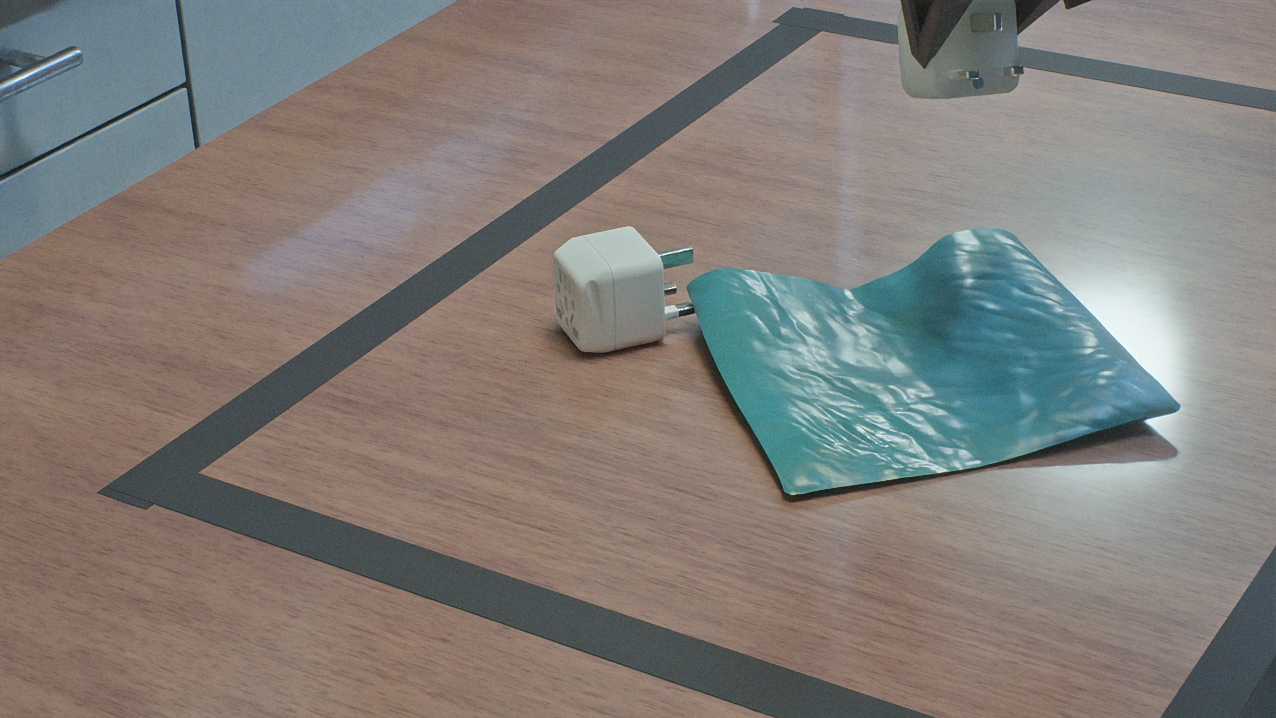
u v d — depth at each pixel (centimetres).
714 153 132.6
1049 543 97.9
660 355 112.8
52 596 97.1
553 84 142.0
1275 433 104.7
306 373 112.5
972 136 133.3
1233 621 92.7
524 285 119.5
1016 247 116.4
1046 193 126.6
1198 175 127.9
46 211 145.4
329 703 90.3
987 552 97.5
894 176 129.1
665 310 114.0
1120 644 91.7
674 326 115.2
